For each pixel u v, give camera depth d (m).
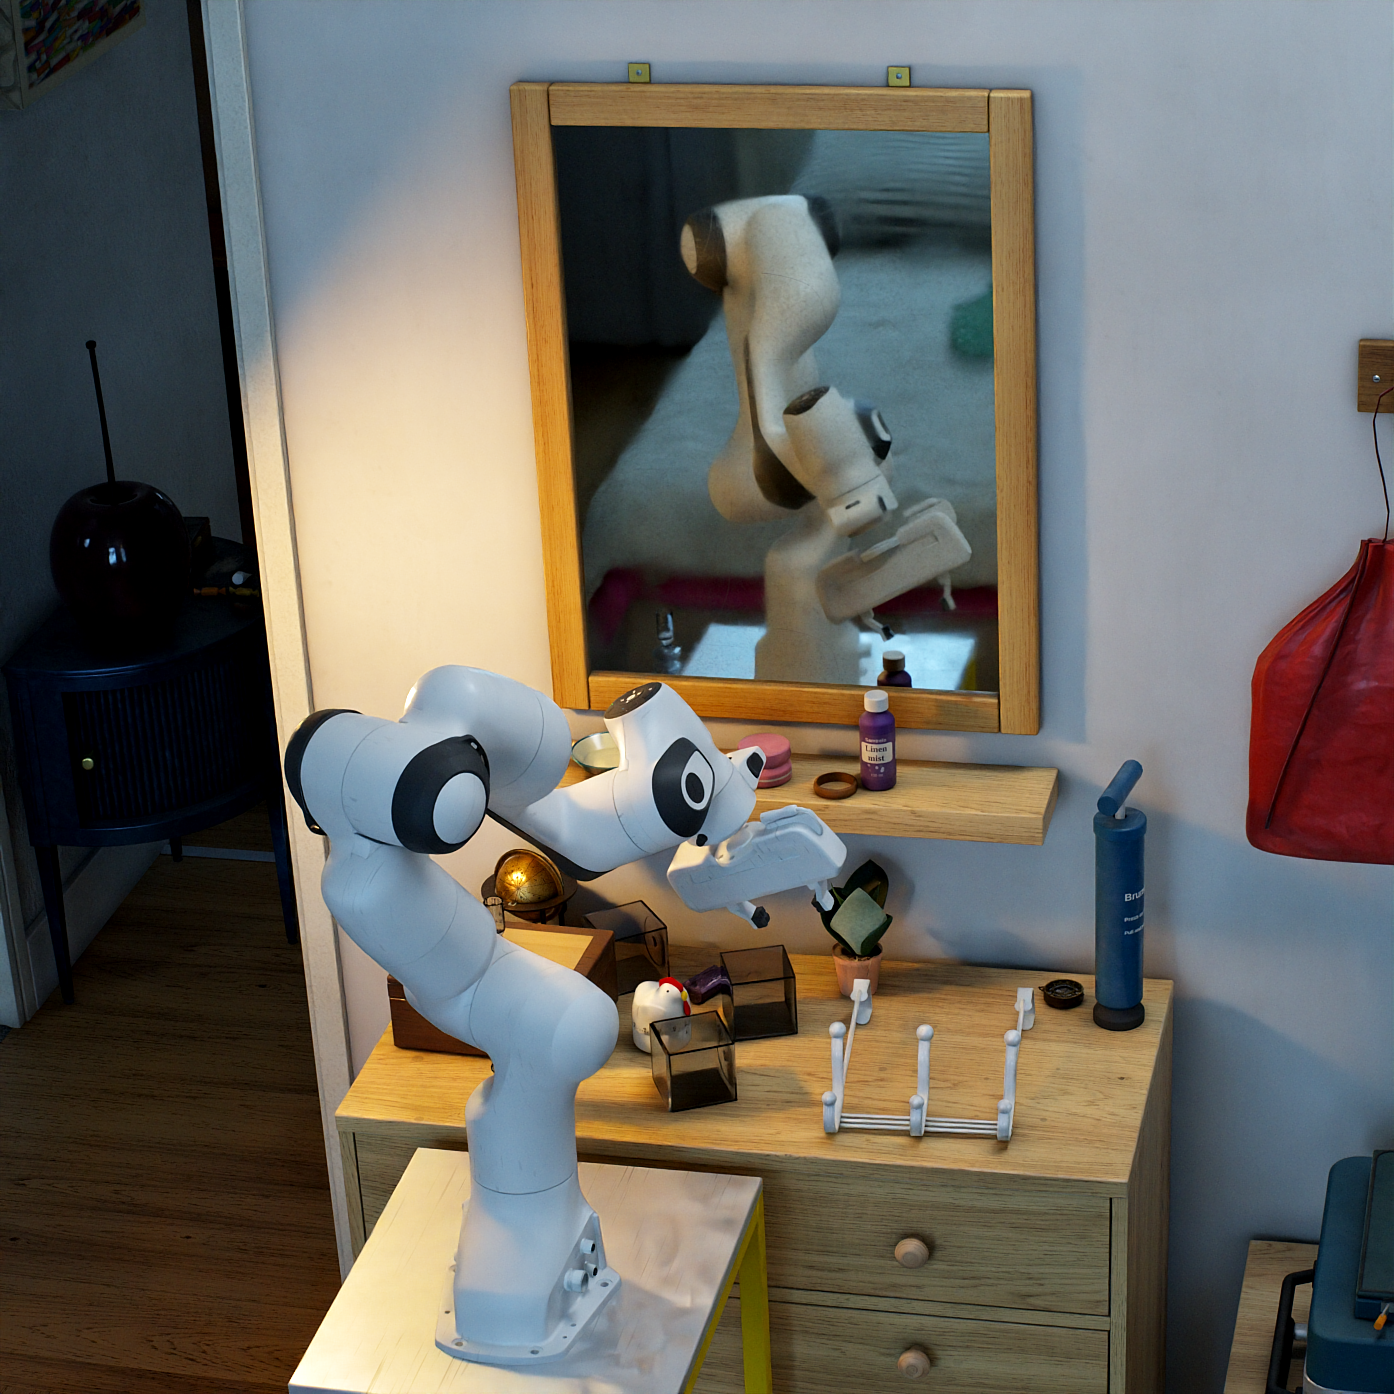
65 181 5.848
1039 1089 3.879
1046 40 3.668
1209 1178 4.213
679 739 3.565
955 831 3.952
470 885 4.286
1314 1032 4.094
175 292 6.362
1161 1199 4.105
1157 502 3.860
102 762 5.706
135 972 5.989
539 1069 3.389
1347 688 3.806
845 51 3.726
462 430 4.026
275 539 4.127
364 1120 3.903
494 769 3.306
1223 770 3.978
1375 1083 4.103
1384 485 3.715
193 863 6.351
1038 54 3.676
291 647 4.184
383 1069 3.992
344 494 4.098
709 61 3.767
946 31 3.690
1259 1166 4.189
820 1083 3.916
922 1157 3.765
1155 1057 3.928
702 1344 3.505
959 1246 3.792
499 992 3.406
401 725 3.246
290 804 4.287
